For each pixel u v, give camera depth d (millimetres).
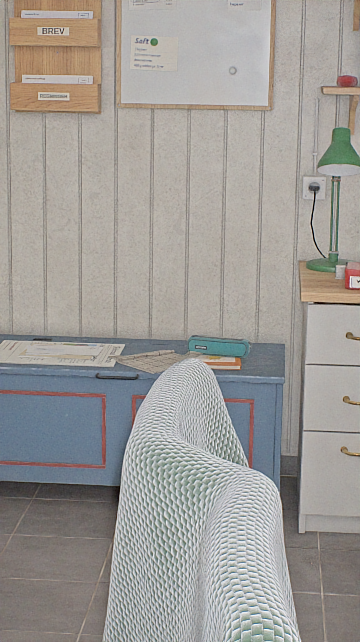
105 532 3630
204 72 3871
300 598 3209
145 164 3962
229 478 1348
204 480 1373
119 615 1529
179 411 1610
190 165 3951
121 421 3728
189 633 1304
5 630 3008
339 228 3952
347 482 3578
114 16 3871
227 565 1106
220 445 1818
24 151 3987
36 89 3858
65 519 3726
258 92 3870
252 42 3839
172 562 1404
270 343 4042
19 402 3744
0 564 3393
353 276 3481
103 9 3870
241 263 4004
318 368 3513
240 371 3681
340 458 3565
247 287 4019
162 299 4053
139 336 4086
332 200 3830
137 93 3903
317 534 3642
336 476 3577
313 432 3555
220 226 3984
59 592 3223
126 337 4091
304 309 3831
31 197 4018
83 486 4011
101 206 4004
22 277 4078
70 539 3574
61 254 4050
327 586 3284
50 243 4045
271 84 3862
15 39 3831
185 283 4038
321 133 3893
